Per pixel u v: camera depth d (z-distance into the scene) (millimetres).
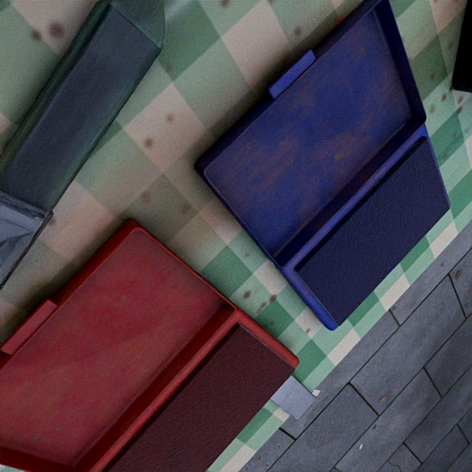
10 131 136
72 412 187
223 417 221
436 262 1687
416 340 1848
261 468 1626
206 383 205
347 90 195
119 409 199
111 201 161
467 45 217
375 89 203
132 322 185
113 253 168
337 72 189
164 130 161
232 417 225
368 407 1862
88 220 160
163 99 156
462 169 266
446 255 1704
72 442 193
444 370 2105
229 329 203
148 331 191
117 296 176
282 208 202
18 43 128
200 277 182
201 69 159
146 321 188
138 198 166
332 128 199
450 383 2201
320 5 173
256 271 212
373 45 193
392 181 216
